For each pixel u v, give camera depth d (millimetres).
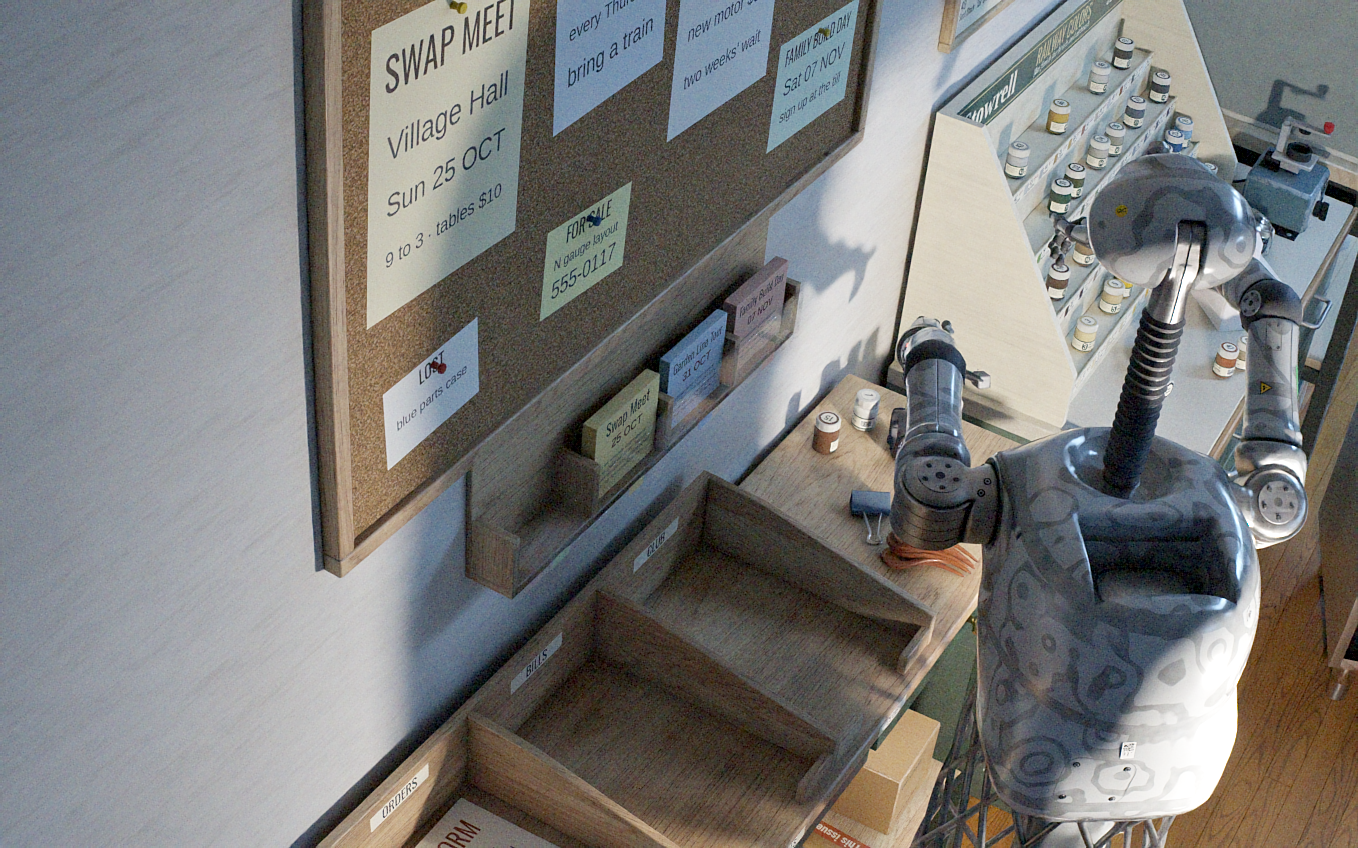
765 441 2602
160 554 1475
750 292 2220
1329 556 3634
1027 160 2893
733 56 2014
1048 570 1787
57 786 1459
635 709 2186
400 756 1991
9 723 1374
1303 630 3698
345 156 1472
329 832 1912
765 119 2154
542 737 2139
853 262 2637
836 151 2358
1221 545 1811
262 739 1723
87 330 1295
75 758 1468
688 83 1945
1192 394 2915
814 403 2721
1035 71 2928
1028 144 3004
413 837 2004
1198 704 1776
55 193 1212
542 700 2173
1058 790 1842
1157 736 1794
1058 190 2945
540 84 1690
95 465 1360
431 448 1774
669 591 2352
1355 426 3623
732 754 2140
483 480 1901
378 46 1449
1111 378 2932
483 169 1660
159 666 1530
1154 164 1755
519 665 2079
